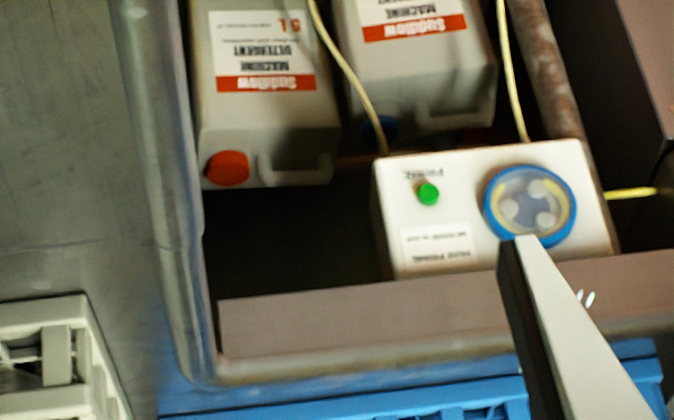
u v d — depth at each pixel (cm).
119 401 104.6
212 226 199.6
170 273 89.6
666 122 124.8
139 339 100.5
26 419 87.4
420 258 115.3
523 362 14.6
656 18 132.7
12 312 91.6
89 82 71.4
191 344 98.5
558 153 122.4
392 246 116.2
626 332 108.5
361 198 203.1
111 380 101.1
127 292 93.7
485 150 122.4
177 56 70.2
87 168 79.3
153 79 70.2
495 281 110.4
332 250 197.5
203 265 91.4
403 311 108.6
